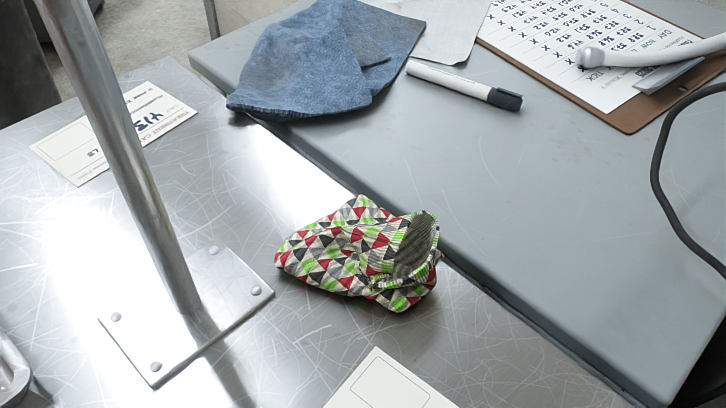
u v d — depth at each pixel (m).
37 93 1.667
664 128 0.428
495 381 0.355
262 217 0.441
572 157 0.523
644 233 0.463
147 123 0.511
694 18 0.698
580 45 0.643
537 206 0.480
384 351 0.367
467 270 0.452
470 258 0.443
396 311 0.380
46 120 0.512
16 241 0.420
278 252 0.408
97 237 0.424
